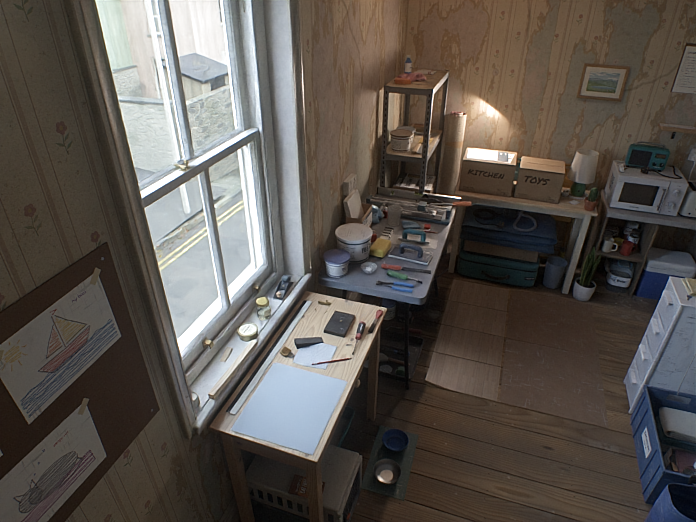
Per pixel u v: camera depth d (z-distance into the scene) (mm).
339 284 2556
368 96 3016
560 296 3722
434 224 3101
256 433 1723
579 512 2240
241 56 1891
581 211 3355
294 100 1997
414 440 2600
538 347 3224
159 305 1378
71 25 955
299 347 2107
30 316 987
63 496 1156
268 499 2306
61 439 1122
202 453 1804
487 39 3507
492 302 3657
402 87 3168
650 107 3364
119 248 1209
